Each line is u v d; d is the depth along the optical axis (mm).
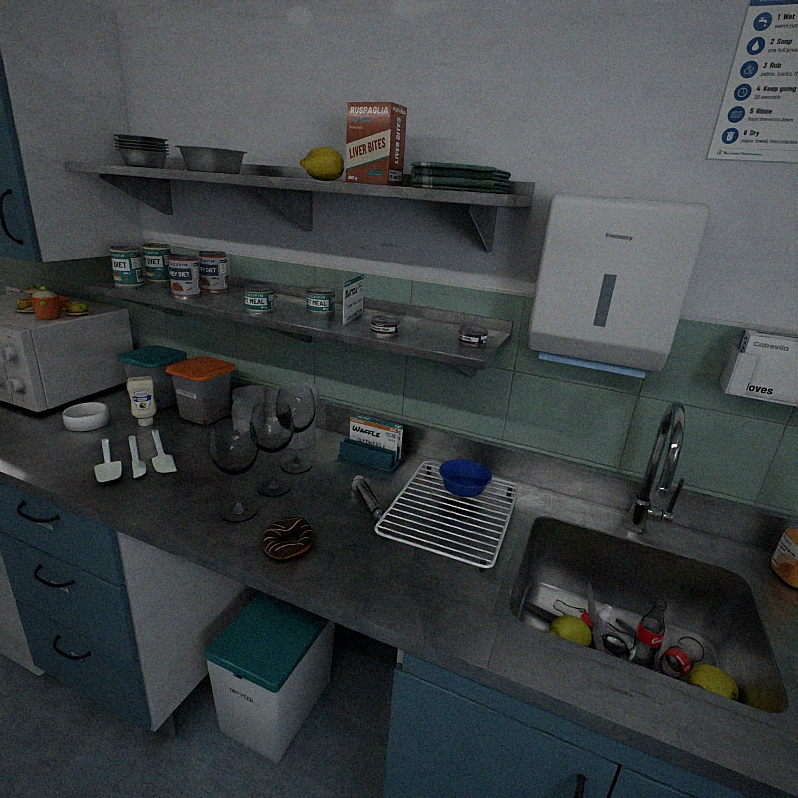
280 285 1481
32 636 1531
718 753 716
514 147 1120
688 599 1144
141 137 1299
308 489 1257
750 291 1034
